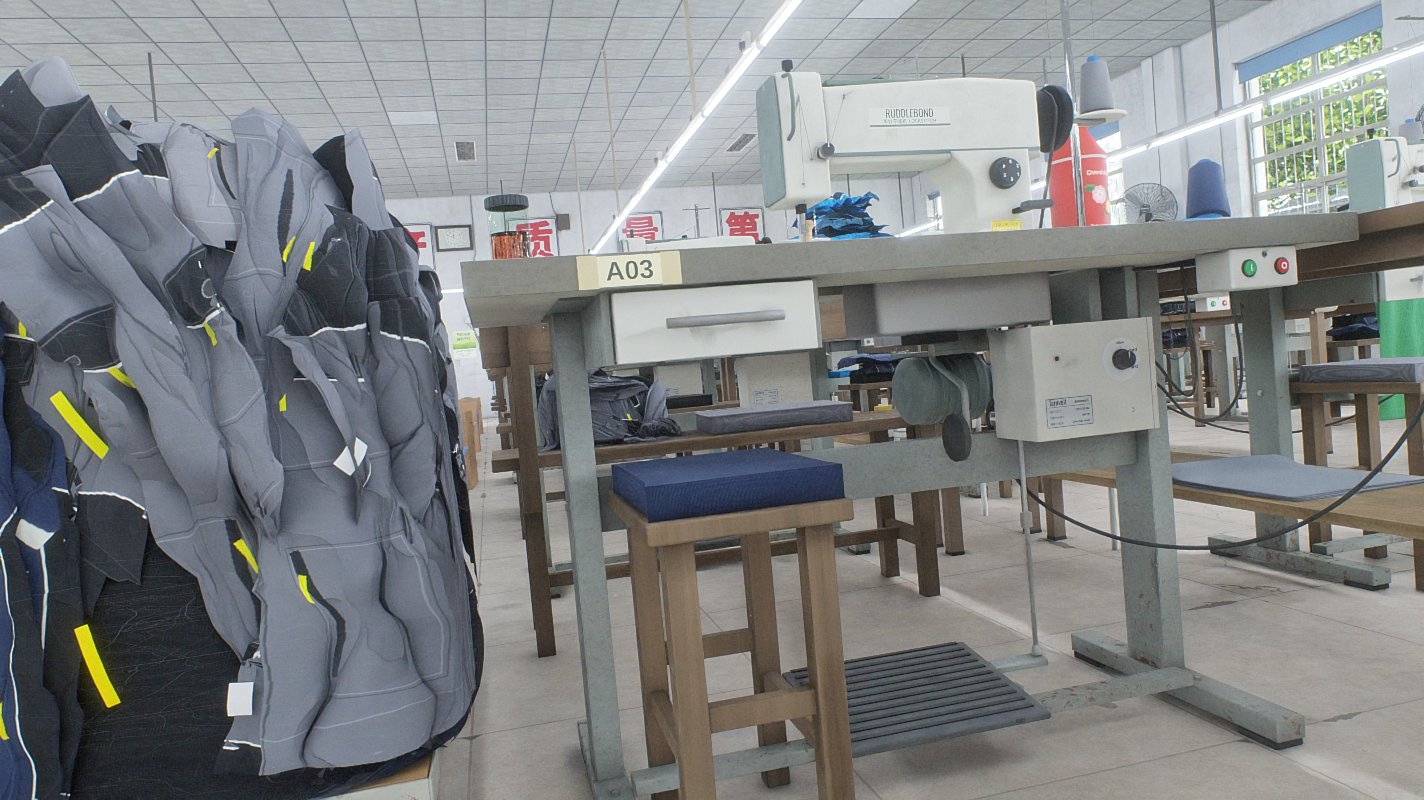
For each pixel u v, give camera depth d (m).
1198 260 1.285
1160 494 1.513
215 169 1.133
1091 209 2.044
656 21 9.103
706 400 3.776
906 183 18.661
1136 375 1.395
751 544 1.318
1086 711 1.498
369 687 1.072
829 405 2.222
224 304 1.093
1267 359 2.210
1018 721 1.285
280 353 1.107
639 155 14.723
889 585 2.413
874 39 10.192
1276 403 2.196
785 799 1.291
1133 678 1.450
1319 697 1.468
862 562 2.703
